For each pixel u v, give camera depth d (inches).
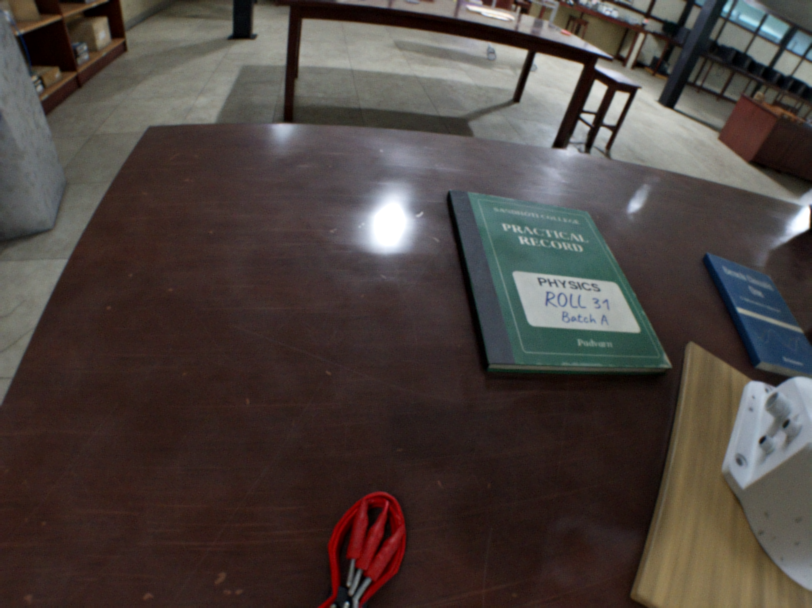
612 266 19.98
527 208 22.03
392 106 119.05
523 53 217.83
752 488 11.71
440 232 19.85
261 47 146.04
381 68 144.82
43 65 94.61
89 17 113.33
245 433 11.51
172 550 8.80
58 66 96.14
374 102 119.00
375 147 24.63
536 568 10.32
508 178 25.09
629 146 140.94
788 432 11.45
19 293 50.55
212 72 120.58
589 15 270.93
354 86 126.31
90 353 11.89
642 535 11.35
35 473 8.94
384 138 25.70
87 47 111.22
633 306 18.16
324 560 9.60
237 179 19.95
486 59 186.12
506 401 14.06
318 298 15.61
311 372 13.40
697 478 12.52
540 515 11.45
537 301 17.06
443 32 91.88
